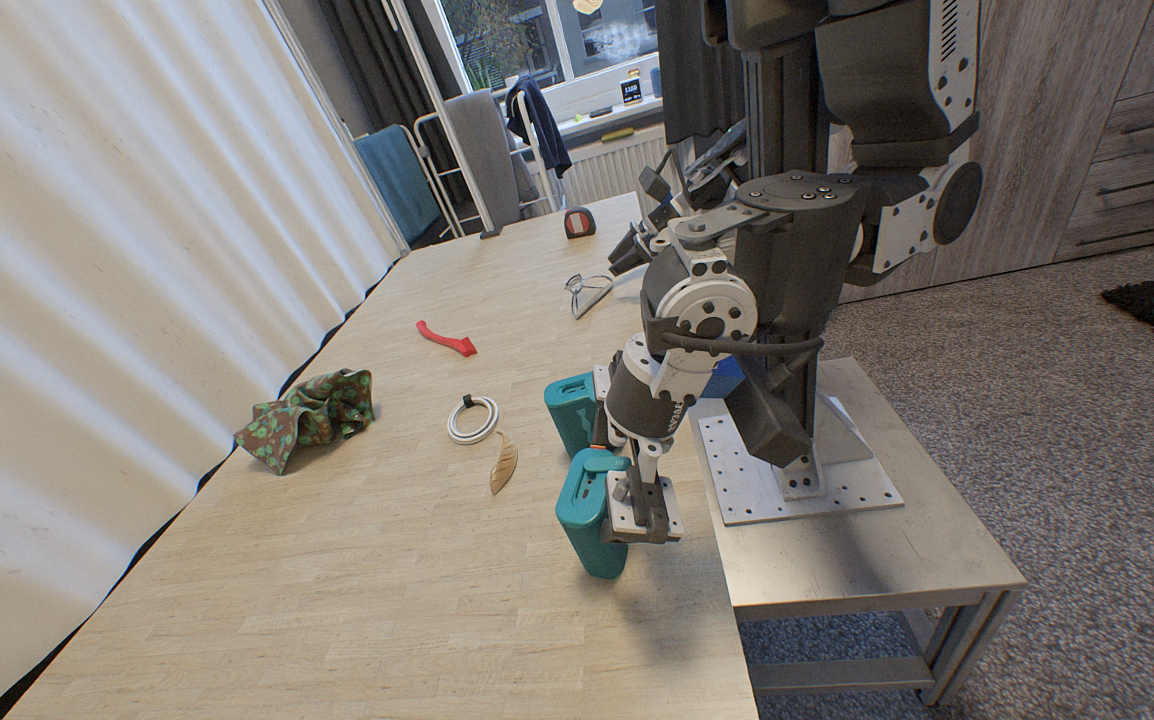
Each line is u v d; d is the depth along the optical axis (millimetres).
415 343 851
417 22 1511
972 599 545
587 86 1868
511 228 1266
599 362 639
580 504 350
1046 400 1183
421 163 1701
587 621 361
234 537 557
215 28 864
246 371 775
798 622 940
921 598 549
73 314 566
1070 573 879
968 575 535
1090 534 921
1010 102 1293
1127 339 1263
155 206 699
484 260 1115
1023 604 861
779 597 572
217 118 835
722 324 236
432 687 354
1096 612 823
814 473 665
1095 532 922
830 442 661
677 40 1543
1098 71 1238
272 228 900
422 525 489
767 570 602
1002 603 546
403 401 700
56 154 590
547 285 895
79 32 641
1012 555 930
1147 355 1206
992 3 1162
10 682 468
